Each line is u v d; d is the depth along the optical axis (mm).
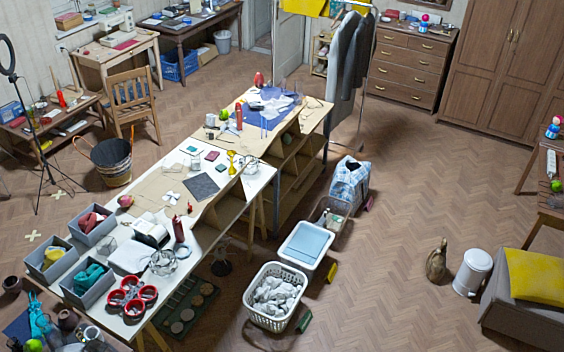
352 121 4716
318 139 3700
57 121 3771
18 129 3649
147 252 2172
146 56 5226
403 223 3490
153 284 2058
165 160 2847
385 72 4844
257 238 3306
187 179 2681
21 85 3885
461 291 2922
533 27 3708
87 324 1858
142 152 4126
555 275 2448
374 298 2902
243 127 3194
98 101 4182
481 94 4294
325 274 3055
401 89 4866
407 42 4523
